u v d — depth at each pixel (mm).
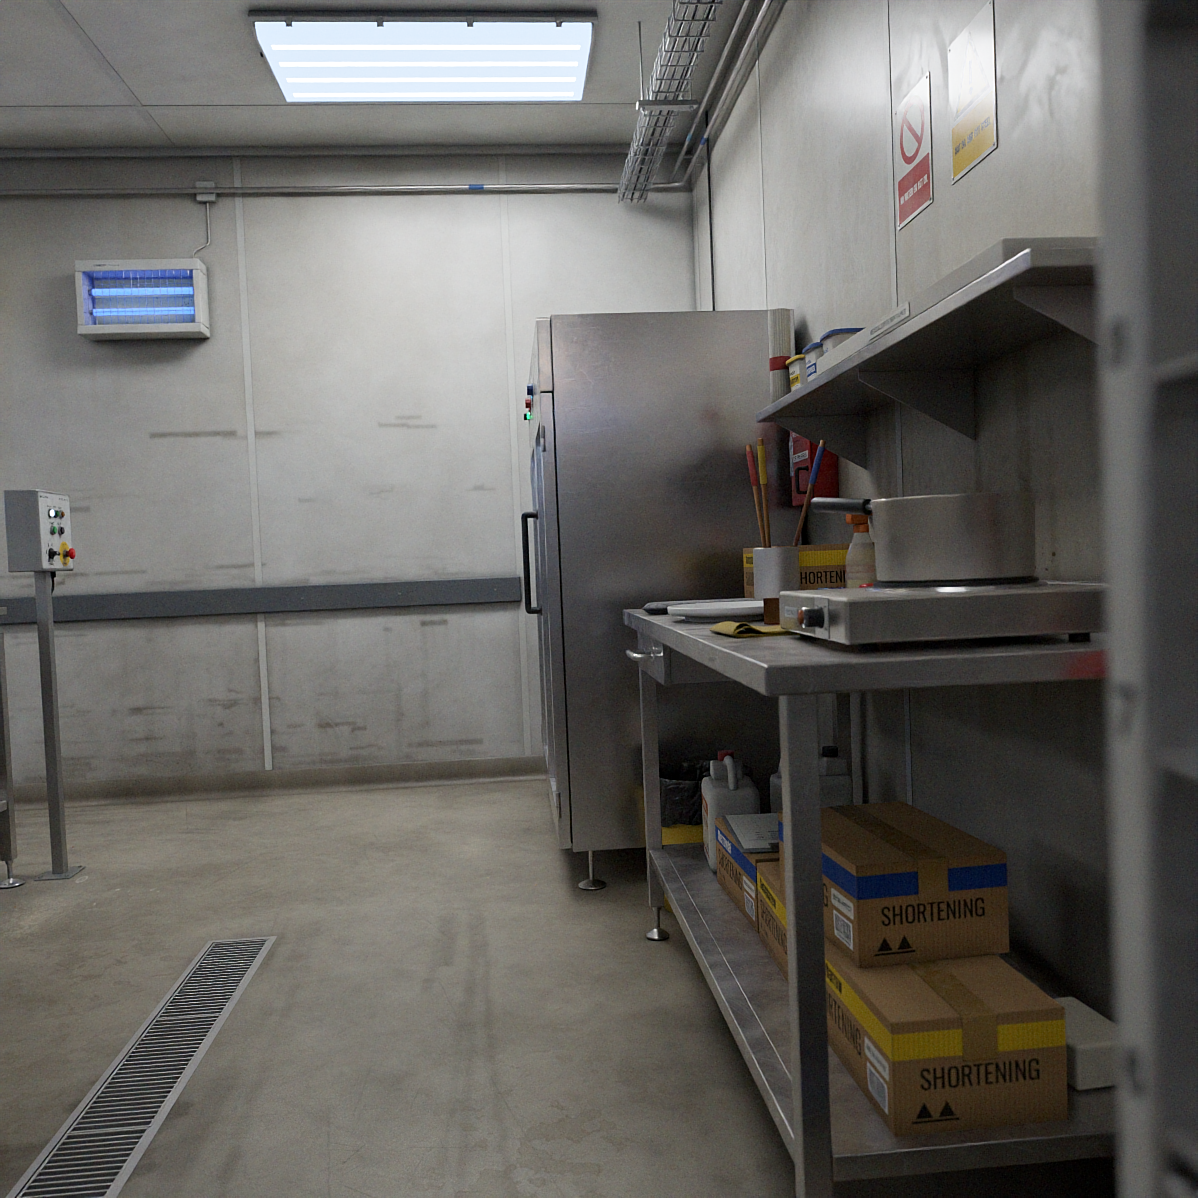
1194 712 342
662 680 2403
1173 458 339
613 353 3233
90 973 2776
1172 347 337
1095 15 354
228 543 4885
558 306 4980
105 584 4843
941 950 1601
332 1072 2172
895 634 1392
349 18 3655
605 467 3243
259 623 4907
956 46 2134
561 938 2891
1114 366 352
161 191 4752
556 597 3245
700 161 4776
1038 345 1869
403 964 2749
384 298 4909
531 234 4958
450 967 2715
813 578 2534
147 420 4835
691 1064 2143
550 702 3891
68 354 4796
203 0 3569
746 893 2252
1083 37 1686
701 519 3274
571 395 3227
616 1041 2259
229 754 4917
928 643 1495
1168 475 339
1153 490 339
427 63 3898
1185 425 339
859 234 2753
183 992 2633
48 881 3649
